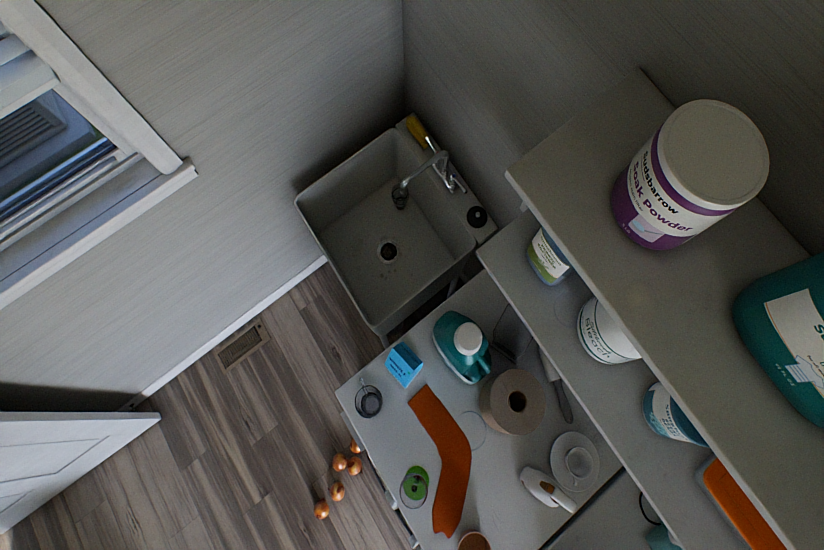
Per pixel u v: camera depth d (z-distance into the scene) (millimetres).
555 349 971
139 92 1033
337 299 2438
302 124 1495
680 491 895
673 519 881
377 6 1314
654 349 614
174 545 2122
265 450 2233
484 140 1370
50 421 1576
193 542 2125
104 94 966
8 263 1187
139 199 1235
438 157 1502
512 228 1047
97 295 1471
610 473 1297
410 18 1374
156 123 1124
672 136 534
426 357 1388
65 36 839
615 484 1289
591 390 948
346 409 1348
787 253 650
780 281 543
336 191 1810
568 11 810
